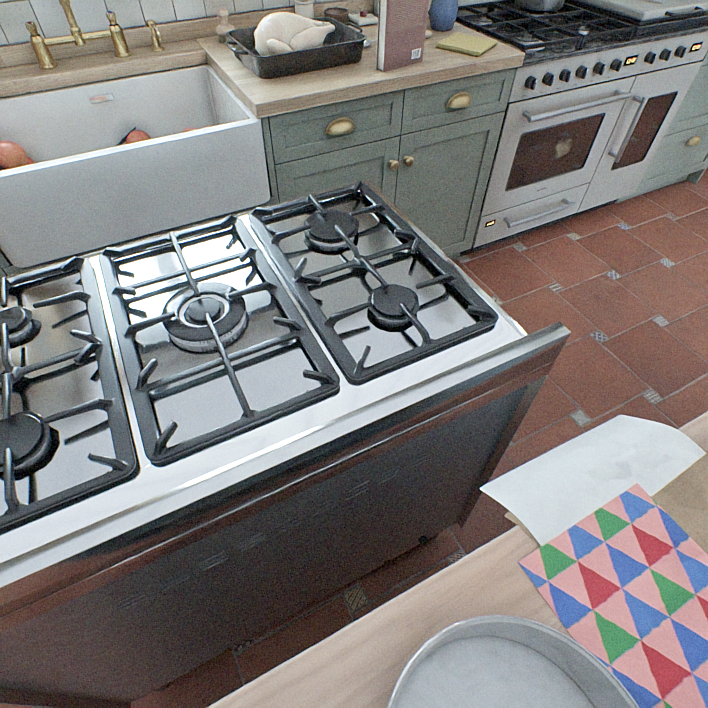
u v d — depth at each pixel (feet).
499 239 7.501
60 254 4.031
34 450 1.892
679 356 6.009
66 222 3.865
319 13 5.521
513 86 5.193
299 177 4.765
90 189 3.770
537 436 5.222
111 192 3.865
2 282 2.484
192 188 4.173
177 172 4.007
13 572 1.422
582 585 1.438
